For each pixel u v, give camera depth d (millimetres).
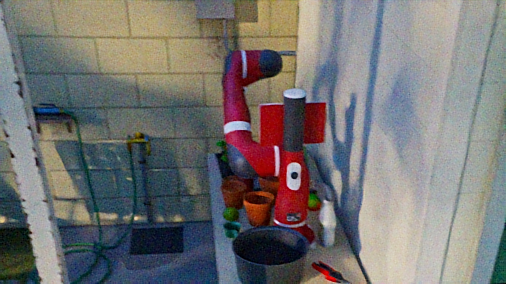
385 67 2183
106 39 3785
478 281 1986
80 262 4035
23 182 1591
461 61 1627
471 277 1974
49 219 1653
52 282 1757
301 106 2396
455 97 1676
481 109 1713
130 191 4318
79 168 4189
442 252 1942
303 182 2577
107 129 4072
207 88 4005
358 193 2634
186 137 4162
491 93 1695
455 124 1717
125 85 3936
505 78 1672
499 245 1921
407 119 1996
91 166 4190
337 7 2835
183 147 4195
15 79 1458
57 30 3730
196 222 4488
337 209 3025
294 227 2641
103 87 3927
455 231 1913
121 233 4341
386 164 2224
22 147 1543
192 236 4328
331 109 3058
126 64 3872
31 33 3723
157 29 3787
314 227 2831
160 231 4370
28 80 3858
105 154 4157
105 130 4072
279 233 2561
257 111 4125
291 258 2480
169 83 3962
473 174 1816
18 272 3930
